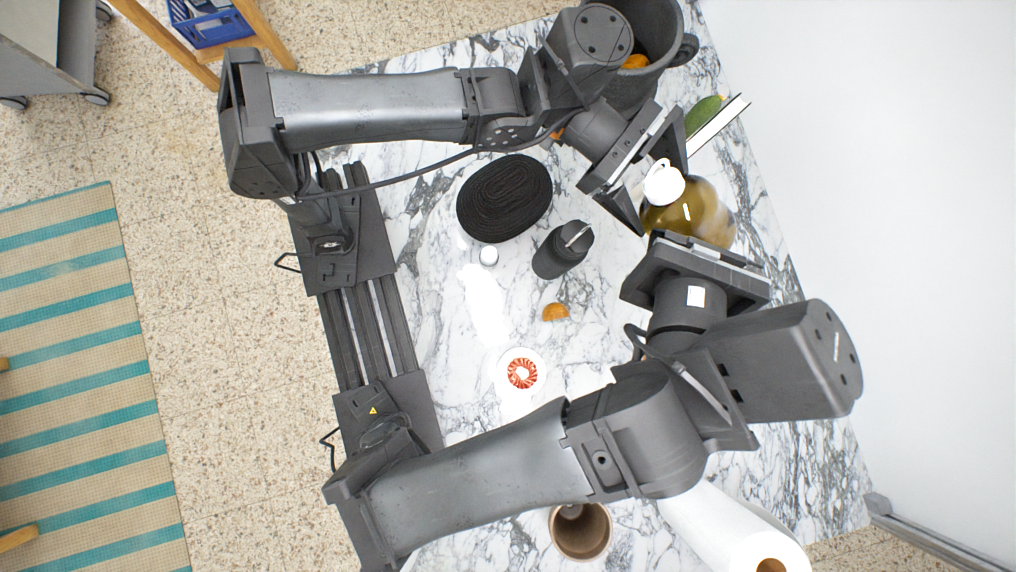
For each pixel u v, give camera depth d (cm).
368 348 75.8
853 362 22.9
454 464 26.6
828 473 77.0
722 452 77.4
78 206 154.3
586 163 82.7
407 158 82.9
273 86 32.0
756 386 22.9
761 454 77.3
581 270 80.7
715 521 60.1
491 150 42.6
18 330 149.9
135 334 149.8
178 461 145.9
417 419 73.5
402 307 78.8
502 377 76.3
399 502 27.6
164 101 158.7
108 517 143.7
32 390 147.9
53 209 154.2
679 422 22.2
